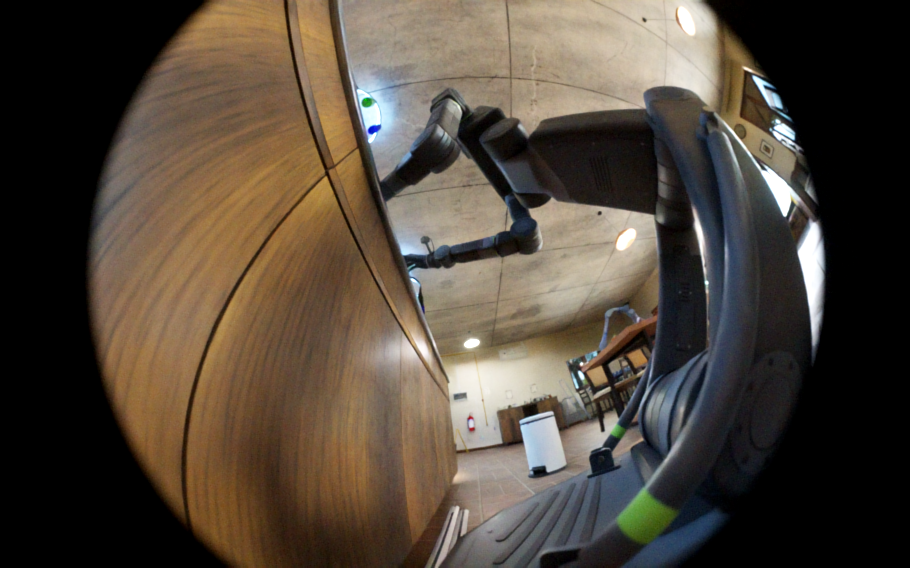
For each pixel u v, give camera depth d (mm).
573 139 303
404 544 183
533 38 1170
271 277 152
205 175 71
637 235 3318
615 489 121
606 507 94
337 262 290
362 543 110
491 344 5820
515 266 3560
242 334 107
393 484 269
